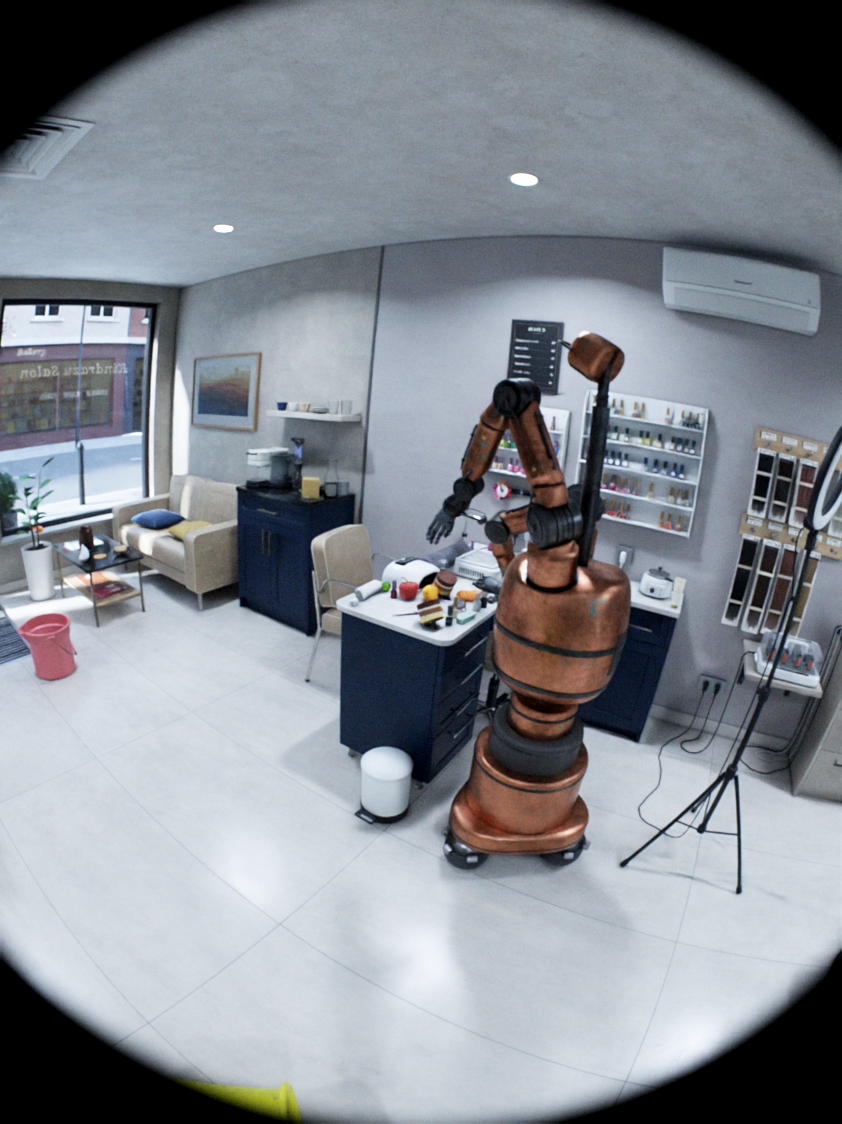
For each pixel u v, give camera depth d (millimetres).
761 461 2058
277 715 2475
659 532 2484
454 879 1590
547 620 1324
